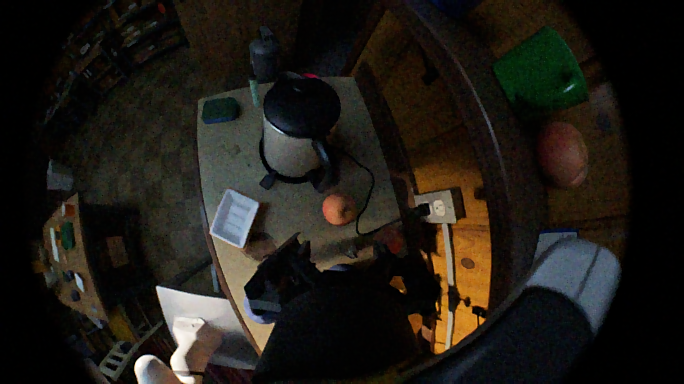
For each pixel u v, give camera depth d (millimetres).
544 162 84
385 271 123
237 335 460
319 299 66
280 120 224
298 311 62
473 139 84
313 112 233
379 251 162
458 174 294
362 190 478
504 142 72
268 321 303
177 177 1110
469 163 262
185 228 1085
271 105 223
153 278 897
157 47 940
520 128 93
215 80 1263
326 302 63
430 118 323
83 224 313
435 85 276
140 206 976
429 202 348
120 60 729
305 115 230
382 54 379
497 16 78
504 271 69
